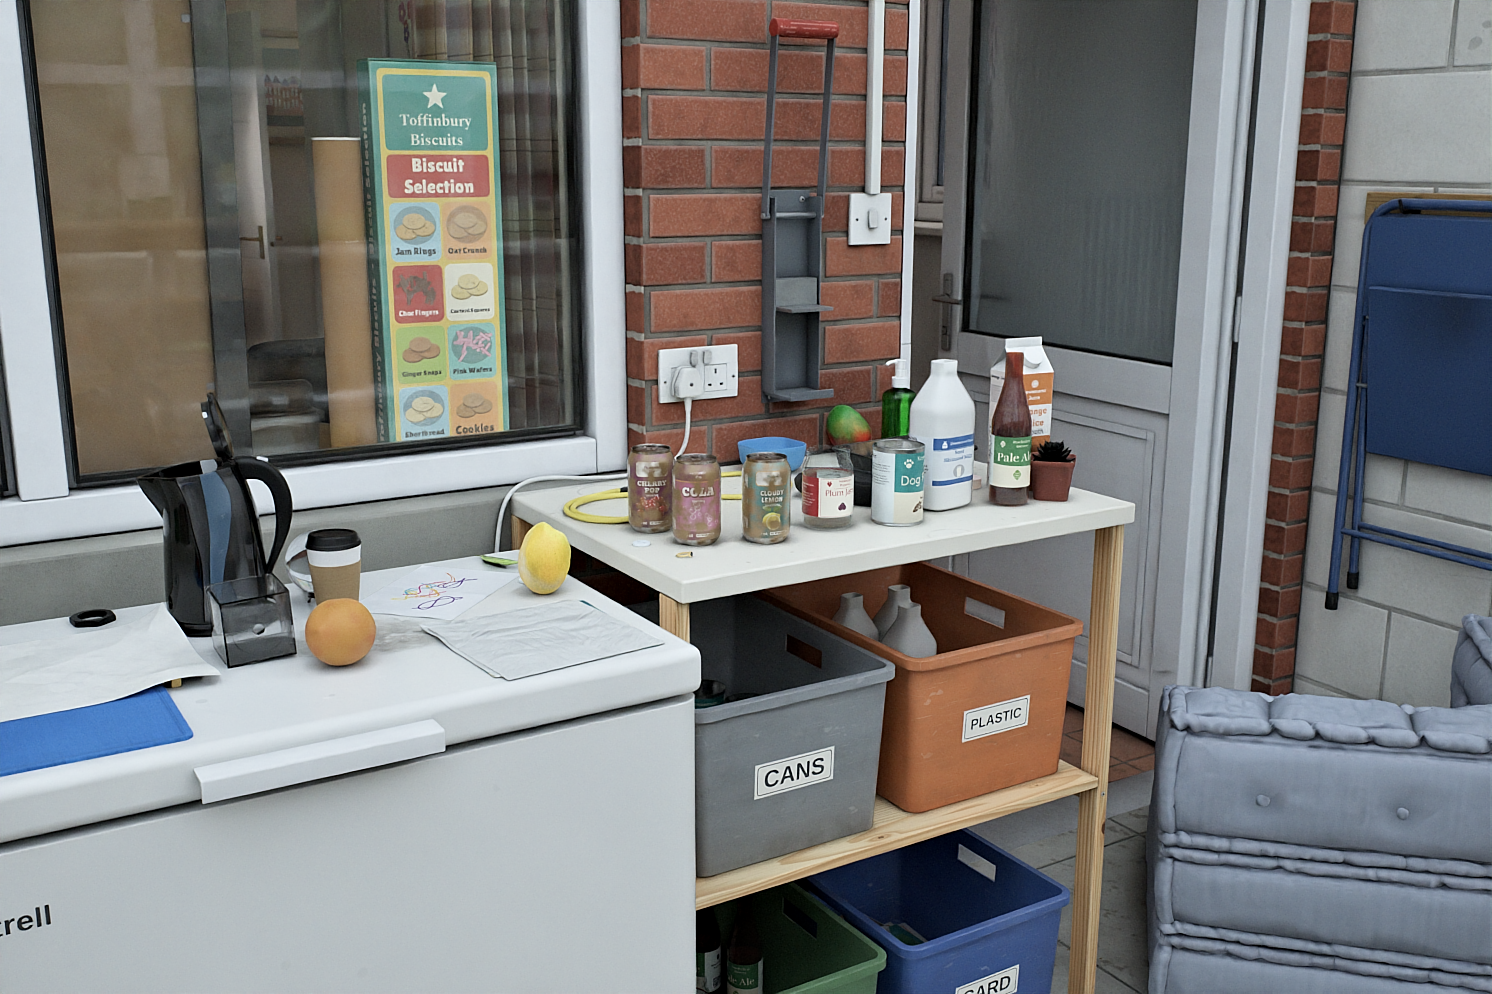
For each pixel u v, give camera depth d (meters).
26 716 1.455
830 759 2.019
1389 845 2.221
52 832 1.360
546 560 1.842
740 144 2.323
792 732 1.971
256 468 1.733
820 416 2.513
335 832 1.486
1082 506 2.148
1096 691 2.256
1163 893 2.334
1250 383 3.209
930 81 4.517
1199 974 2.358
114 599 1.929
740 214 2.344
